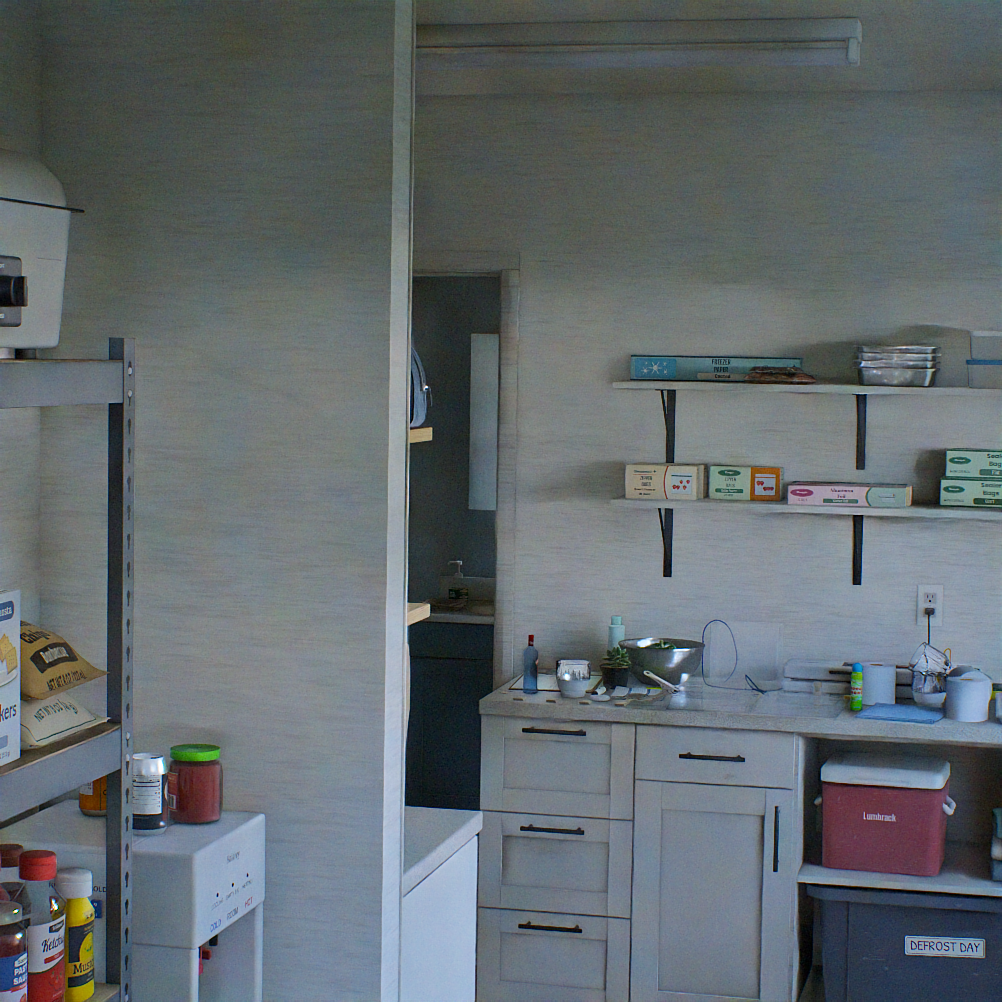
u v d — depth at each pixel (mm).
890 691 5783
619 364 6247
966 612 6062
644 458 6246
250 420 3693
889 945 5661
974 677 5625
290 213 3655
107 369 2881
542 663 6352
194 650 3741
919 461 6068
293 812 3717
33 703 2814
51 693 2776
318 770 3702
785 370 6062
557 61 4875
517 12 4730
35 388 2675
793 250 6114
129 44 3703
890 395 6075
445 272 6395
